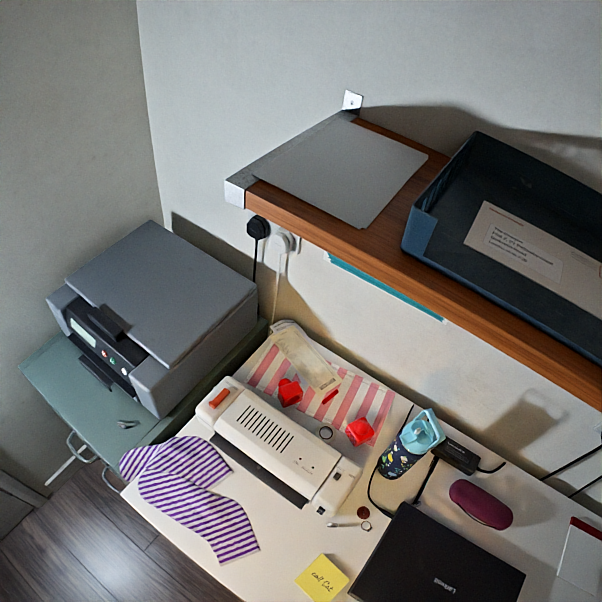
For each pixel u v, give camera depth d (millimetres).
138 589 1208
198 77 780
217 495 779
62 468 1356
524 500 808
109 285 933
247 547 718
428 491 817
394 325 898
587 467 782
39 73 658
